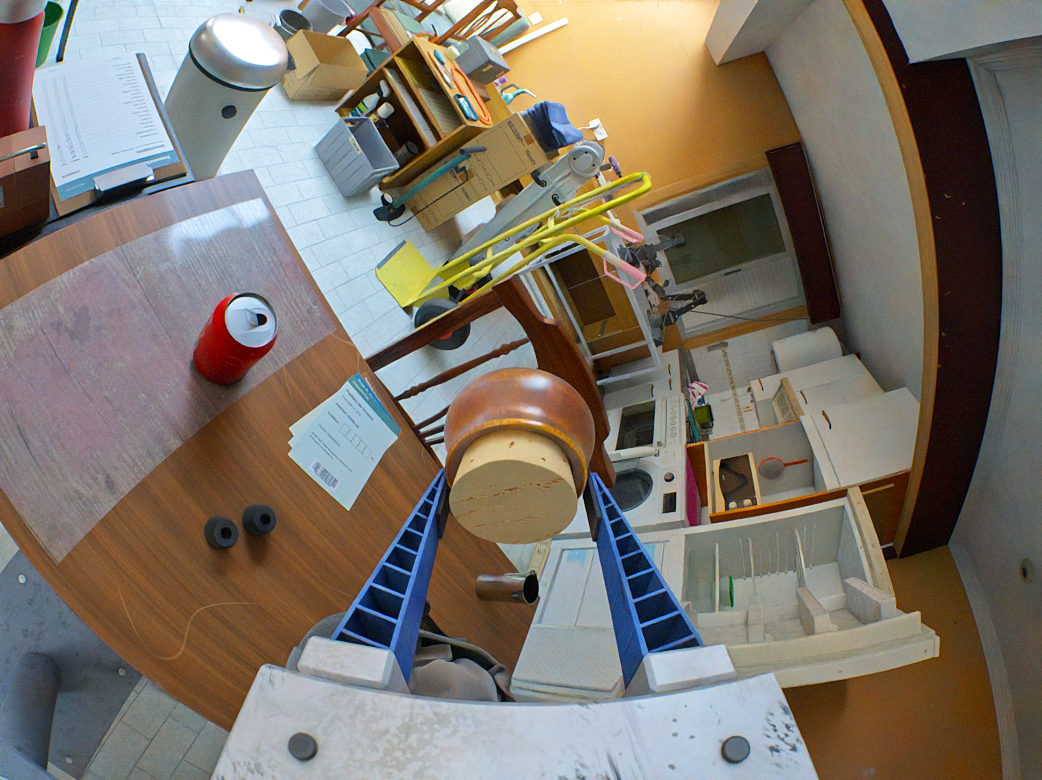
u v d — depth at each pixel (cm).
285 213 121.5
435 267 194.9
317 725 5.3
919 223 70.1
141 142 33.3
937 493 103.2
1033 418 52.2
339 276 140.0
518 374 16.1
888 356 182.5
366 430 49.5
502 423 14.3
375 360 73.1
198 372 31.9
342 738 5.2
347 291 142.2
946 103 41.9
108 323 23.7
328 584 38.7
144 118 33.0
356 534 44.1
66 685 31.4
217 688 23.7
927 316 82.3
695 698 6.1
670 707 6.0
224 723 22.5
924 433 98.4
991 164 41.8
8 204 14.5
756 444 202.8
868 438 143.0
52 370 18.3
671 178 254.8
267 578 32.9
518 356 247.0
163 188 38.0
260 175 112.7
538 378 16.1
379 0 121.6
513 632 63.7
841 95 117.1
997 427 74.2
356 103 153.2
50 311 18.2
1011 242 47.4
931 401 90.0
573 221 126.3
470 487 14.0
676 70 205.0
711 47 178.0
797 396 229.8
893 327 165.5
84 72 21.1
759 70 180.8
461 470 14.2
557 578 185.4
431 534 14.0
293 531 37.2
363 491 46.8
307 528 38.8
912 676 80.3
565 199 164.6
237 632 28.0
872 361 212.9
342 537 42.3
